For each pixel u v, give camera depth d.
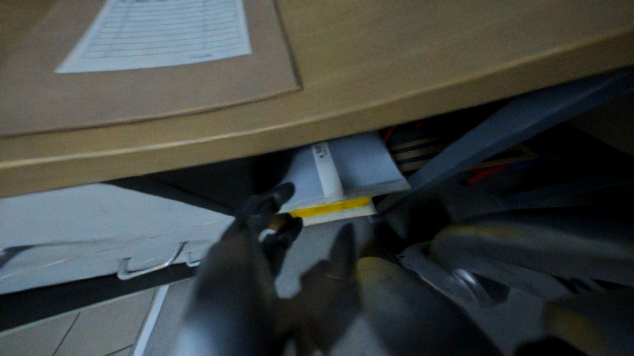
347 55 0.145
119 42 0.182
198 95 0.135
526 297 0.665
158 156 0.125
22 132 0.127
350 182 0.425
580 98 0.197
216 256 0.104
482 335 0.137
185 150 0.123
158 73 0.154
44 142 0.126
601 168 0.844
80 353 0.754
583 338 0.125
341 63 0.141
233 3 0.212
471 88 0.119
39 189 0.141
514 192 0.821
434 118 1.074
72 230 0.222
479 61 0.116
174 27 0.194
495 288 0.370
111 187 0.158
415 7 0.160
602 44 0.114
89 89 0.146
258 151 0.136
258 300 0.087
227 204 0.295
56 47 0.179
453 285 0.398
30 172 0.125
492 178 0.857
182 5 0.219
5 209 0.164
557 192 0.670
